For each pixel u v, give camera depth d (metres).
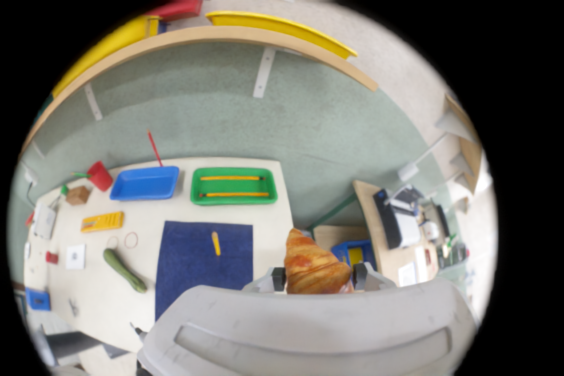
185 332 0.067
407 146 0.313
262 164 0.453
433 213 0.704
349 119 0.296
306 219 1.066
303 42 0.053
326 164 0.509
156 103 0.222
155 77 0.152
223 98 0.258
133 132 0.276
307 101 0.267
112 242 0.285
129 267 0.279
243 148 0.432
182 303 0.090
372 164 0.472
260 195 0.400
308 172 0.561
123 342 0.208
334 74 0.171
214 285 0.307
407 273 0.459
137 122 0.252
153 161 0.388
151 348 0.051
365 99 0.212
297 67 0.175
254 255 0.350
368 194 0.549
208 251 0.329
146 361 0.052
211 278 0.311
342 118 0.299
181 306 0.087
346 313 0.055
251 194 0.393
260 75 0.201
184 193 0.370
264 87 0.233
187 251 0.320
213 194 0.372
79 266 0.226
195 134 0.353
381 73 0.106
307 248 0.134
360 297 0.060
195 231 0.338
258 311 0.074
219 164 0.423
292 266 0.132
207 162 0.418
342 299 0.064
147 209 0.335
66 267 0.204
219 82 0.213
